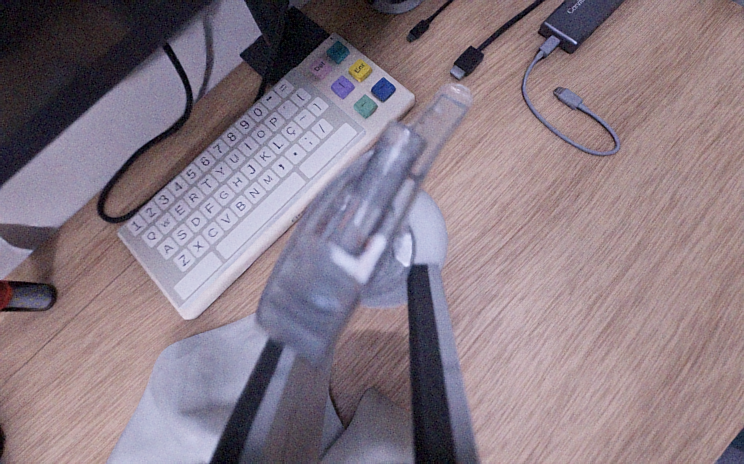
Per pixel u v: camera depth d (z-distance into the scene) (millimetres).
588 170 333
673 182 322
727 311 294
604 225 320
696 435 277
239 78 401
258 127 350
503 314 313
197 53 365
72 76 147
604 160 333
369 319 325
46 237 386
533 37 371
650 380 289
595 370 295
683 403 282
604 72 353
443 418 52
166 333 343
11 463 332
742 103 331
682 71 344
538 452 286
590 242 318
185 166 383
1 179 155
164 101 375
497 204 335
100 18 141
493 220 332
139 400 332
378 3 401
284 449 59
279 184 333
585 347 299
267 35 362
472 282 322
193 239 330
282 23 302
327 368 91
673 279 304
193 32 346
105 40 147
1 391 349
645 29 358
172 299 319
